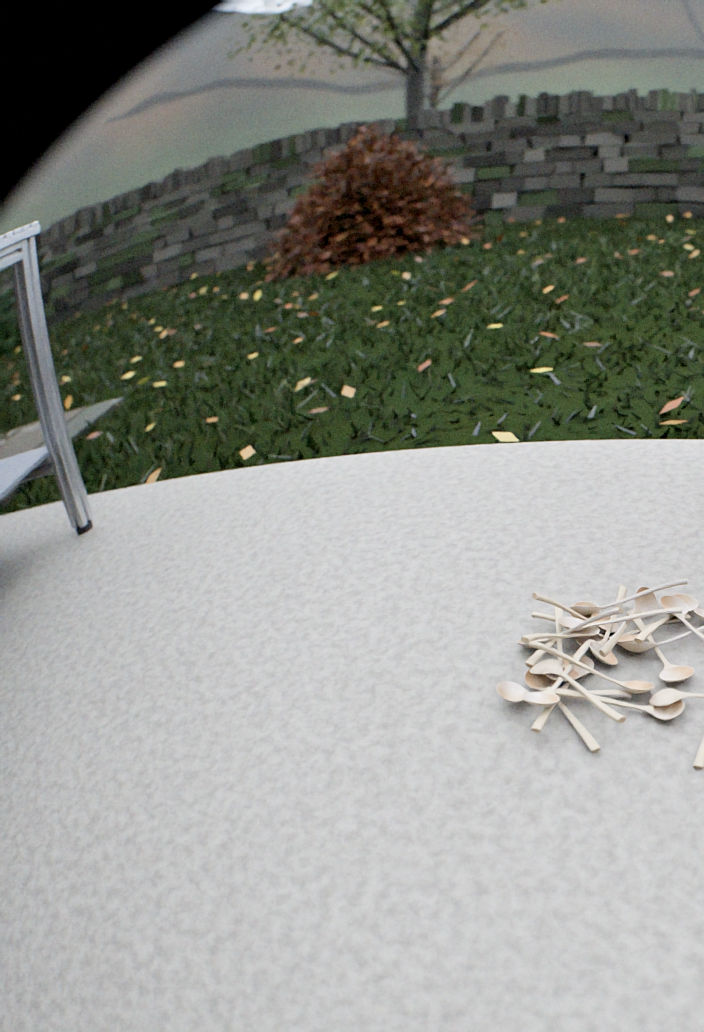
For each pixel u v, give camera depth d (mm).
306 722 944
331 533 1304
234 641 1066
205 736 914
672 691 979
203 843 784
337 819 831
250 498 1425
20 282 905
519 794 876
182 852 771
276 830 811
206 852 775
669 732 960
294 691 988
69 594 1170
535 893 778
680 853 826
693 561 1247
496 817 850
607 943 739
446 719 961
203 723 932
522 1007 680
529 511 1359
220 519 1361
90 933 664
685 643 1090
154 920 695
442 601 1149
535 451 1555
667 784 898
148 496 1470
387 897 760
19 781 815
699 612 1124
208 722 934
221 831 801
